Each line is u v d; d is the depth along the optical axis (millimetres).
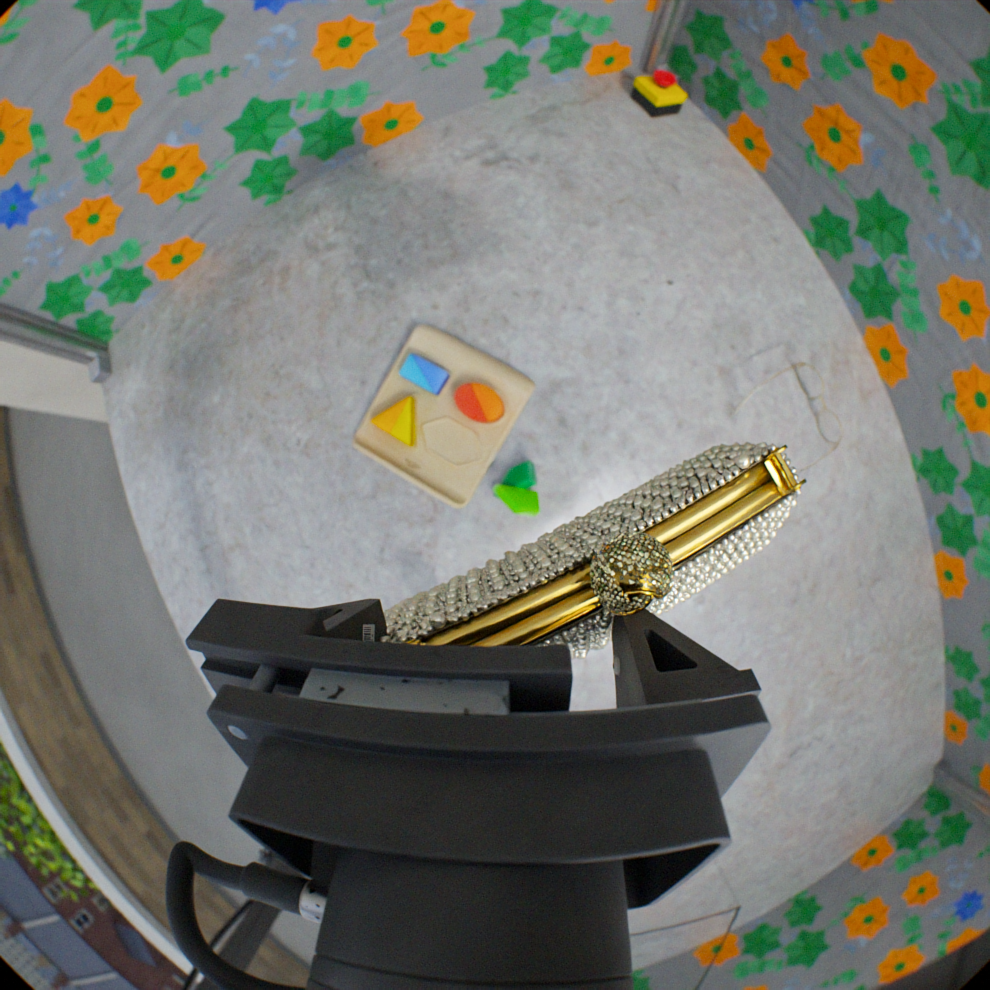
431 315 559
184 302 578
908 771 513
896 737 518
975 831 283
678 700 92
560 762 61
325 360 565
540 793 56
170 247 510
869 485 530
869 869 440
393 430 535
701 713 62
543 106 555
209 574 571
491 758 61
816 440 536
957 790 406
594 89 552
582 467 550
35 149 178
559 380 552
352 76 399
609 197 550
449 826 51
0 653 1002
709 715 62
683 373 545
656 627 118
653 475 546
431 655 80
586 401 550
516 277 555
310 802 53
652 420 547
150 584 1371
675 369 546
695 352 545
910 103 191
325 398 564
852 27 171
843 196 404
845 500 533
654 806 51
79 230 341
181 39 199
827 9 176
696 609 542
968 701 433
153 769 1377
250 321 571
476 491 555
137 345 582
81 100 176
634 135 549
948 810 398
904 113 210
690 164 545
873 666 526
